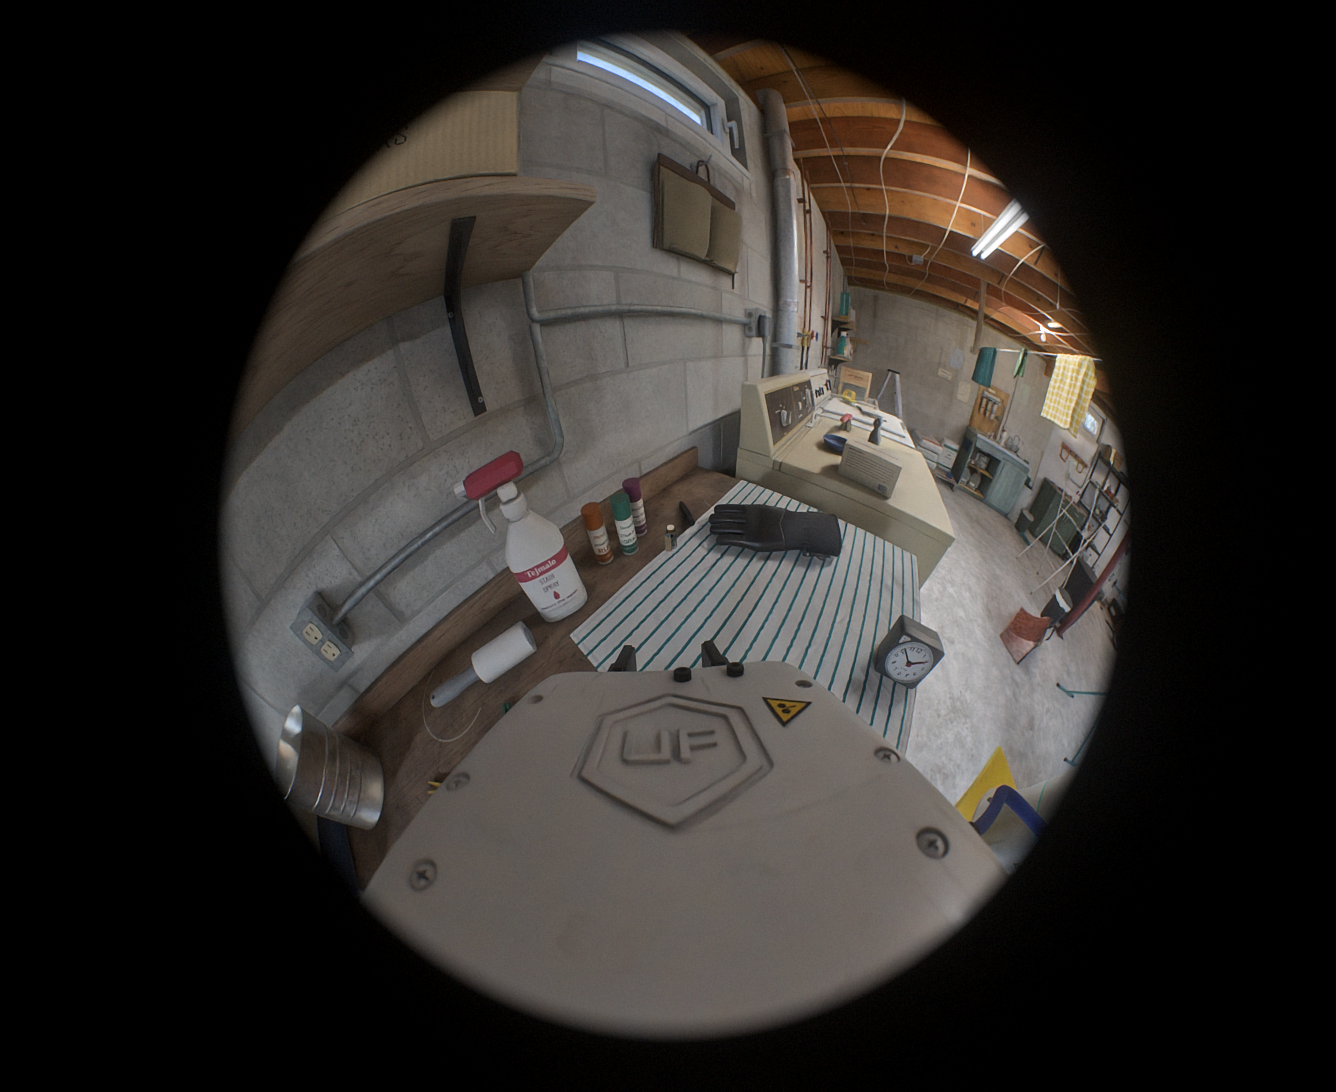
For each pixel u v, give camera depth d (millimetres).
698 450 771
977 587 1067
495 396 289
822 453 676
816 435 800
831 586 386
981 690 589
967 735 482
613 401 468
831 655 297
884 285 1815
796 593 386
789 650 316
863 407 1075
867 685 251
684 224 317
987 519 1620
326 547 123
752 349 803
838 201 693
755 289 669
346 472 136
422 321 154
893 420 1023
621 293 364
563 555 337
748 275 608
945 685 729
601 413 458
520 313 258
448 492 280
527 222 110
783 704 51
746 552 469
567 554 348
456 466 279
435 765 177
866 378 1797
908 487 518
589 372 399
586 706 55
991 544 1329
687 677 70
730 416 854
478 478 226
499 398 296
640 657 332
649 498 640
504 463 239
